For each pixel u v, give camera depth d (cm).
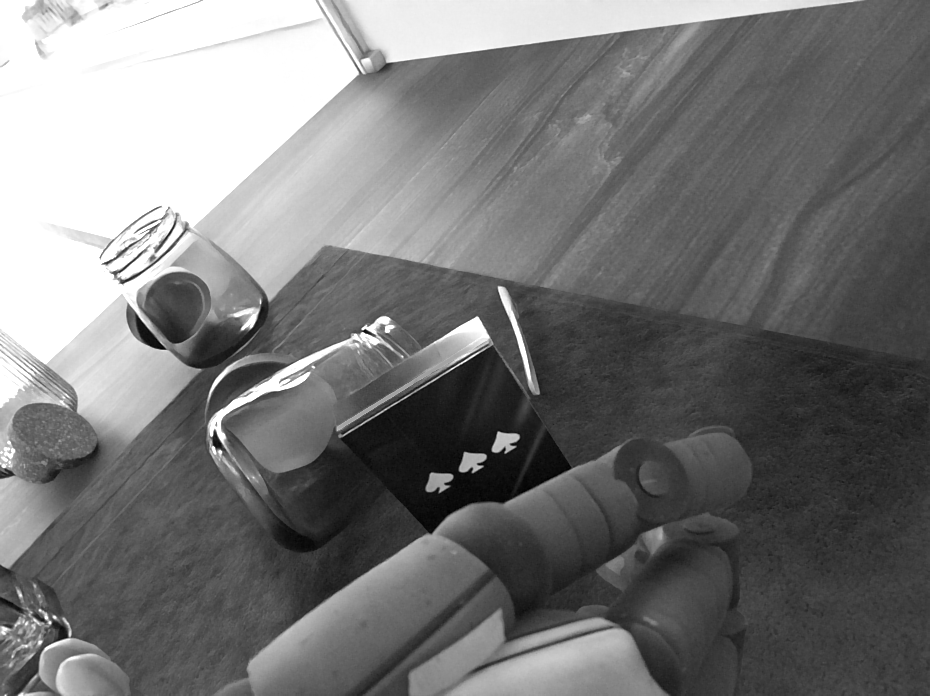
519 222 46.7
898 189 33.5
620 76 53.7
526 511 12.6
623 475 13.6
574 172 47.7
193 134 172.7
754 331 31.3
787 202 36.4
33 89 227.9
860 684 20.9
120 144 215.2
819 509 24.8
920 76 38.1
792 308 31.8
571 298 38.5
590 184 45.8
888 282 30.3
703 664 14.5
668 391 31.3
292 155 75.7
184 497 42.7
